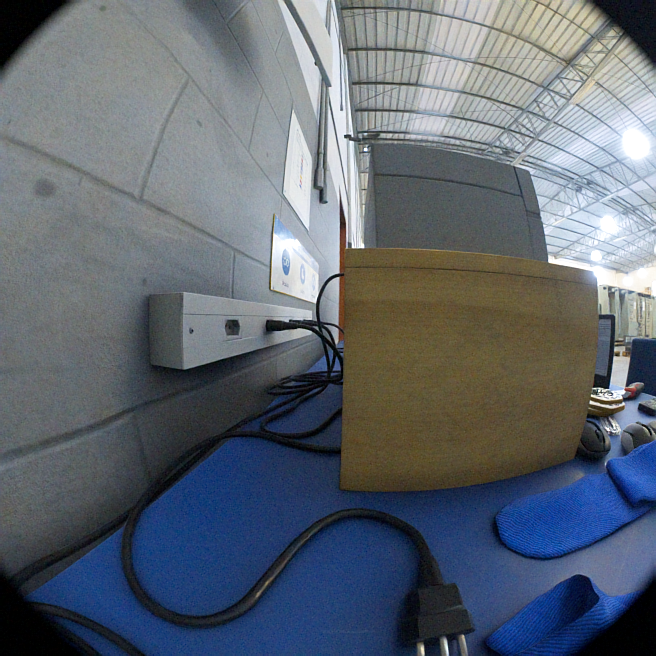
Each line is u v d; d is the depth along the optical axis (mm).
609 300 5178
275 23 291
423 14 1774
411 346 166
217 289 320
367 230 341
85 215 108
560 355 145
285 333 478
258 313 350
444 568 79
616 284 13045
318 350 1103
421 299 164
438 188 214
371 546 109
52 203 75
